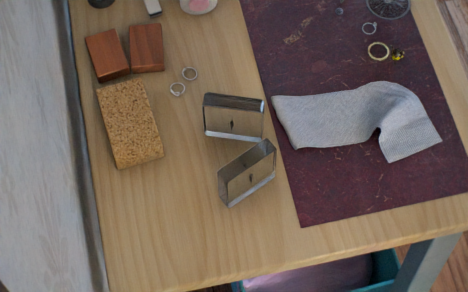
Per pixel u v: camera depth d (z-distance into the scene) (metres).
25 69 0.791
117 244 1.013
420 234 1.013
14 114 0.681
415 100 1.096
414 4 1.181
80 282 0.897
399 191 1.039
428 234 1.016
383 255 1.591
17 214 0.610
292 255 1.002
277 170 1.058
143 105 1.073
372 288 1.489
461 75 1.122
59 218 0.833
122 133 1.054
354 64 1.132
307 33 1.158
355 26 1.162
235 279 1.004
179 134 1.085
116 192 1.046
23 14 0.846
